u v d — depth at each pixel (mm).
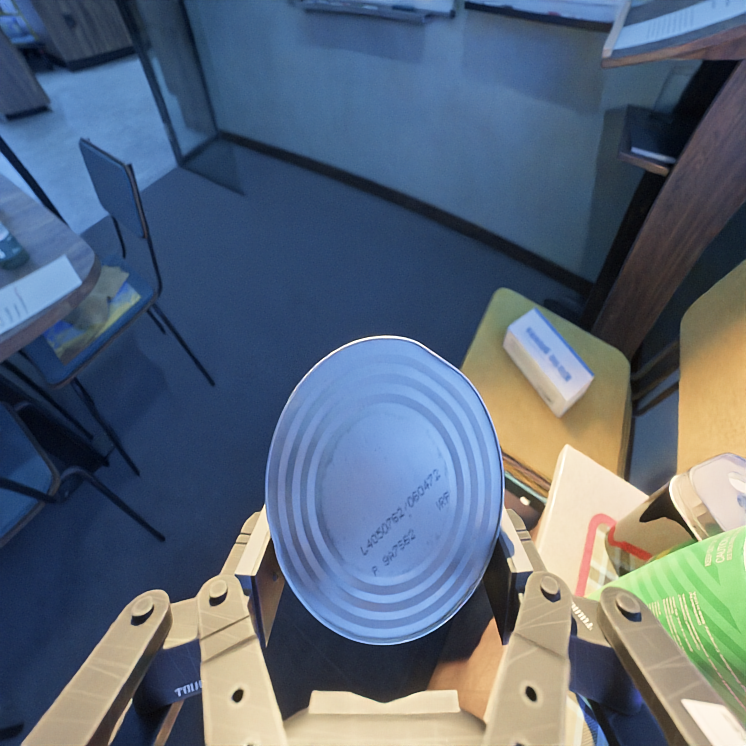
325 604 101
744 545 130
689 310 667
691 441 512
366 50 1731
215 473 1291
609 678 74
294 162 2534
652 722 73
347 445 102
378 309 1718
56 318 721
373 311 1712
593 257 1617
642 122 979
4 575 1105
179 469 1299
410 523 102
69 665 967
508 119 1519
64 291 736
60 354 1008
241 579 91
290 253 1972
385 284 1811
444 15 1408
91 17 4421
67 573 1097
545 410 755
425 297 1755
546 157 1508
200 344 1635
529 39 1289
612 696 74
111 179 1017
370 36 1674
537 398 772
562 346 777
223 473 1291
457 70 1529
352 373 103
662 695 60
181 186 2491
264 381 1512
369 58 1748
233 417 1420
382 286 1803
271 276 1873
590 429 725
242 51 2217
